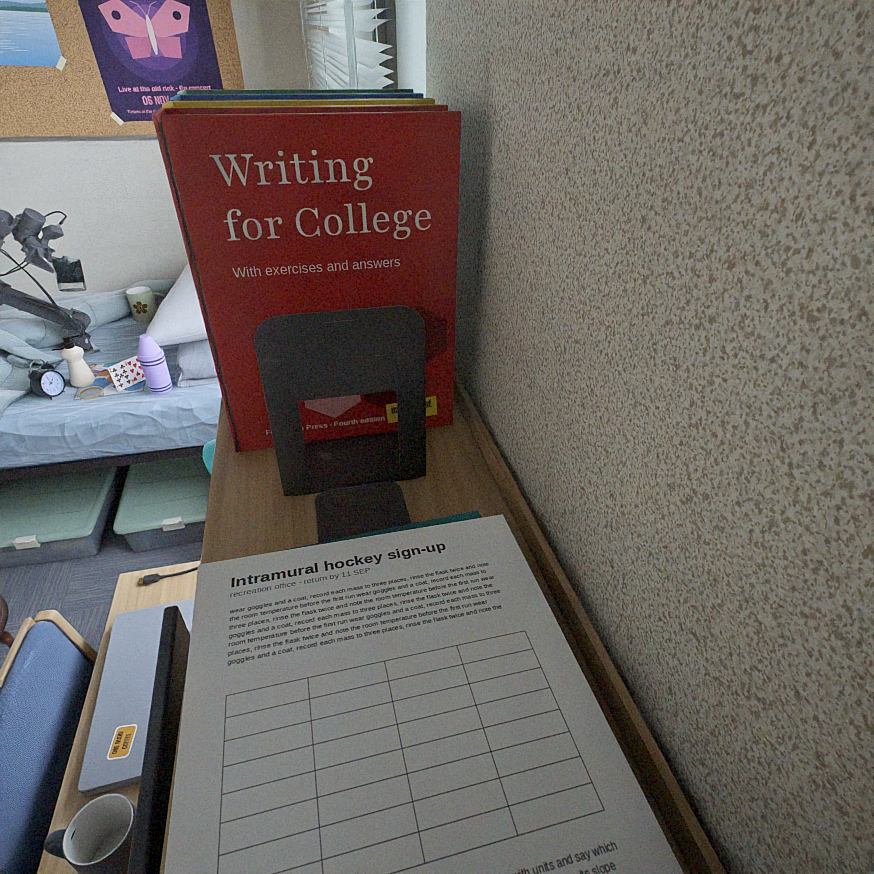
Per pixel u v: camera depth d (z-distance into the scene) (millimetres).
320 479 514
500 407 521
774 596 221
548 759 289
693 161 233
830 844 211
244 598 365
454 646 340
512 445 502
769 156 197
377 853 255
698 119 228
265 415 532
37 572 2175
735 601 243
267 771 281
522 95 387
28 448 1846
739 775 256
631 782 282
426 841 259
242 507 486
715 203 224
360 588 373
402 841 259
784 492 209
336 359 434
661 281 264
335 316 414
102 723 925
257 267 455
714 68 217
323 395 448
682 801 288
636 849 259
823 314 184
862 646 186
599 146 301
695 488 259
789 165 190
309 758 287
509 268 453
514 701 313
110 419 1857
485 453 542
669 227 253
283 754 288
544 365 410
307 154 419
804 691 213
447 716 306
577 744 296
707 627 265
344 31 1569
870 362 171
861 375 174
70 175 2361
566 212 347
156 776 439
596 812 271
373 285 486
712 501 249
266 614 355
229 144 404
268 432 543
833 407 185
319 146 418
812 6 175
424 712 307
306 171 425
